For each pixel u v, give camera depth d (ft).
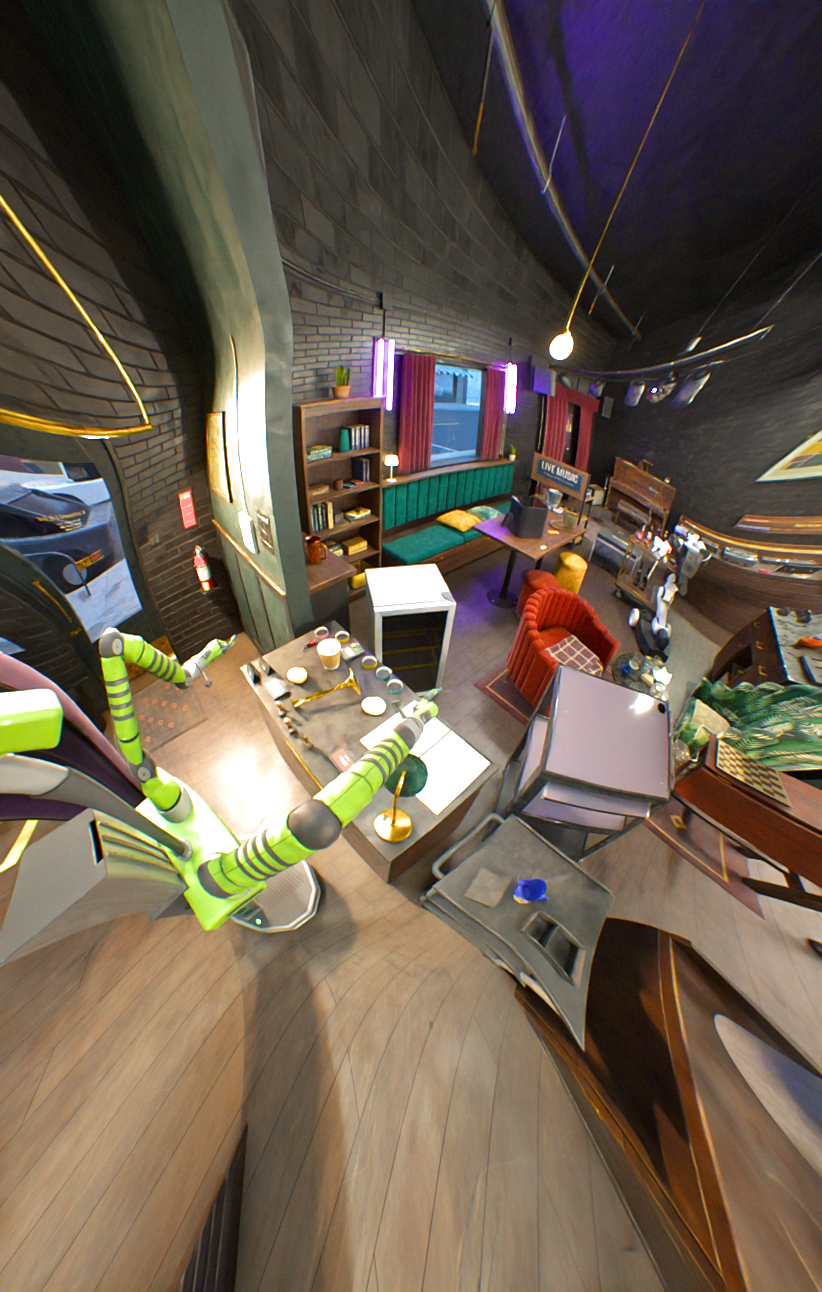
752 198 8.515
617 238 8.192
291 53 4.466
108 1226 3.219
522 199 6.885
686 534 7.444
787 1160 2.082
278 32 4.384
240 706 8.320
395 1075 3.405
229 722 7.953
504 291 8.075
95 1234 3.217
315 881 4.839
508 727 8.126
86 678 6.668
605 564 13.632
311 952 4.179
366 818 3.704
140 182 3.303
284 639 6.809
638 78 5.931
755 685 5.948
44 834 5.159
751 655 7.436
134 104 2.734
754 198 8.538
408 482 10.984
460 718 8.313
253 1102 3.358
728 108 6.700
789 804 3.948
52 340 3.969
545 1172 3.263
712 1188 2.004
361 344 6.826
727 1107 2.114
